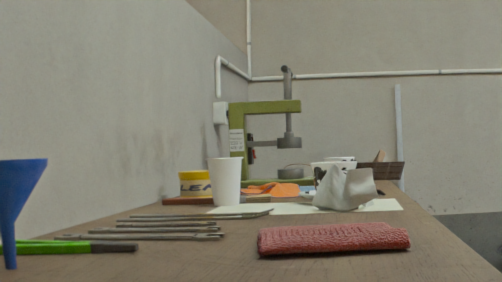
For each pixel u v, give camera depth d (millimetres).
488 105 2754
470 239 2752
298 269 533
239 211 1059
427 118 2746
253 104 1784
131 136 1193
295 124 2729
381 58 2740
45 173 804
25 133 747
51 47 828
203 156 1829
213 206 1178
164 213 1057
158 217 990
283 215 983
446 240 664
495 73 2754
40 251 603
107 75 1064
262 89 2725
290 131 1806
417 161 2745
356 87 2737
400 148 2707
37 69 784
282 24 2727
